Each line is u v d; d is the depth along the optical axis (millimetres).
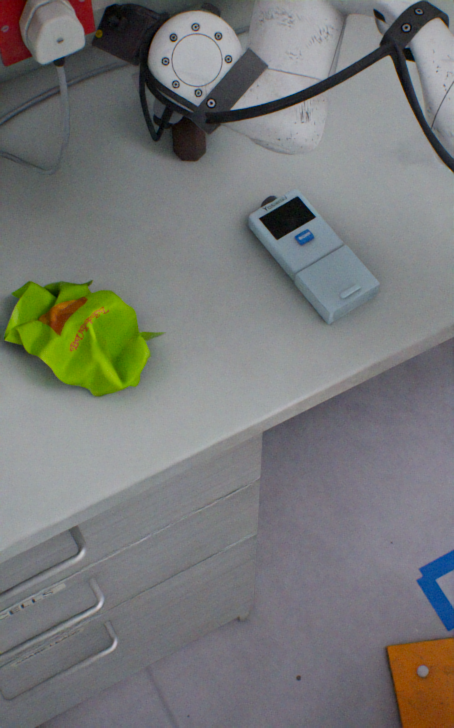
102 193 1304
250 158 1326
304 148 950
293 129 932
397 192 1304
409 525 2075
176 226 1284
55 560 1270
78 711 1932
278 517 2082
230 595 1747
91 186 1309
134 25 1057
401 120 1350
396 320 1231
